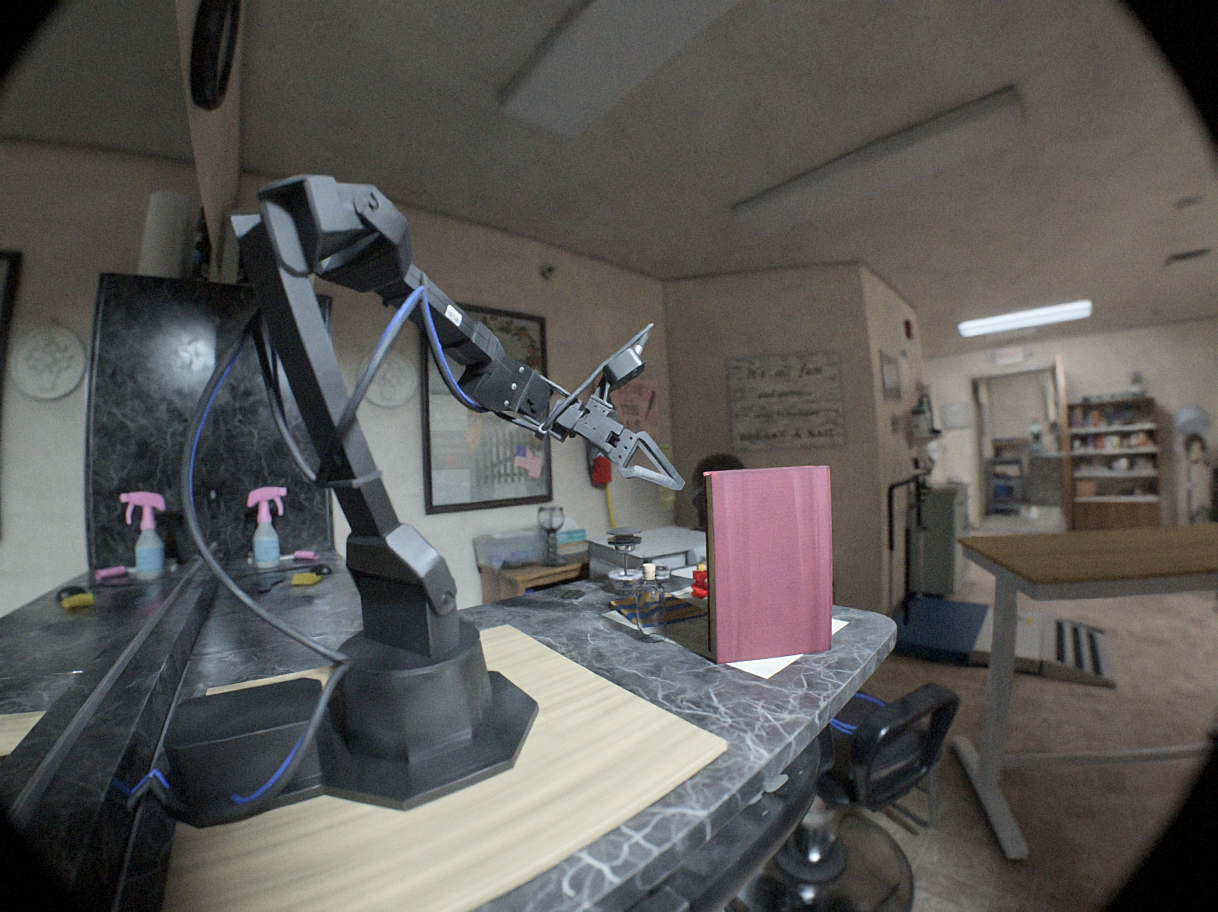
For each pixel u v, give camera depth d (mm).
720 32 1061
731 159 1665
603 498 2521
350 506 329
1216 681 1181
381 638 357
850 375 2623
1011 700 1562
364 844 222
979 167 1555
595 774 297
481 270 2115
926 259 2530
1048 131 1256
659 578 809
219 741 237
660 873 230
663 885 232
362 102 1241
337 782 267
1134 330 3647
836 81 1210
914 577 2916
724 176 1785
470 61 1139
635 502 2677
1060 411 3788
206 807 221
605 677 471
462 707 325
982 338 4473
